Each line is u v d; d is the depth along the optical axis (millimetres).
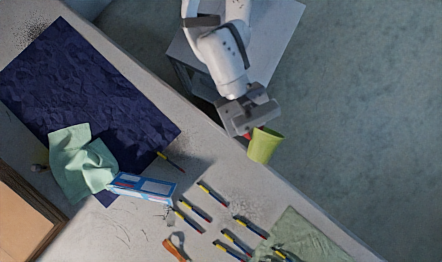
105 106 836
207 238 789
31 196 770
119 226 795
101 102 838
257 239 788
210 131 826
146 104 836
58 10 876
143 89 843
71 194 803
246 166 813
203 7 988
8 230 708
